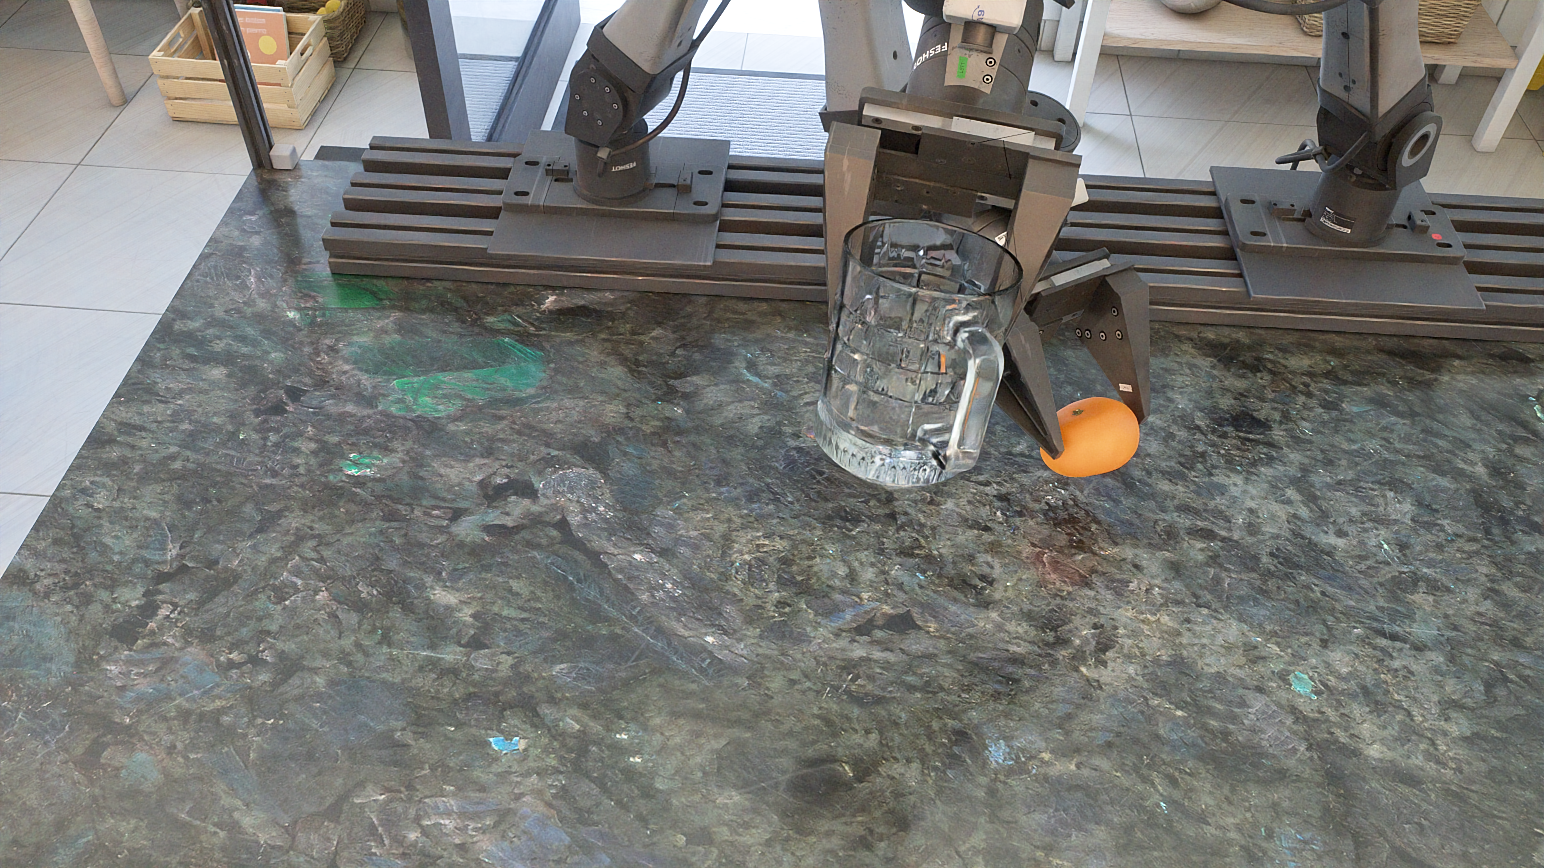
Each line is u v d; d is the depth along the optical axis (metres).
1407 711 0.817
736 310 1.084
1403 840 0.754
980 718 0.807
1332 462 0.971
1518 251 1.108
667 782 0.771
